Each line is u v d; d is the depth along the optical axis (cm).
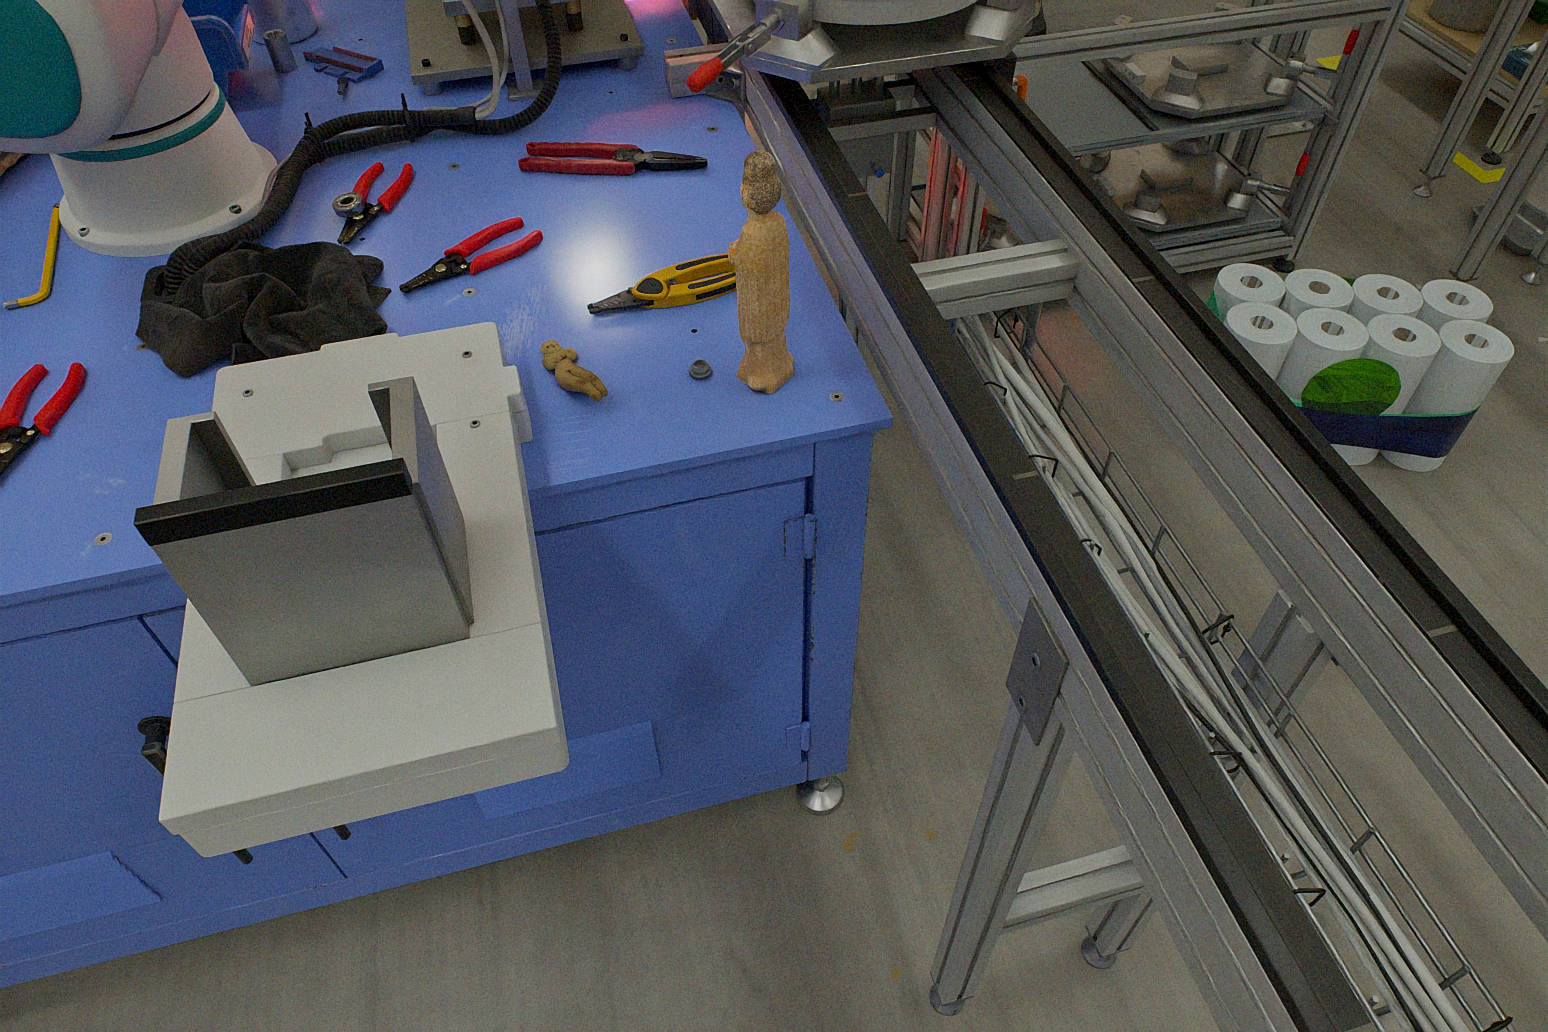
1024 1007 139.8
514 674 71.9
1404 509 198.7
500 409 89.8
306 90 141.4
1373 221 263.6
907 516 198.5
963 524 89.1
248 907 133.4
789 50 112.5
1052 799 93.3
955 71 126.9
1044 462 105.3
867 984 142.0
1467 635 71.0
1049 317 238.5
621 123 134.7
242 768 67.3
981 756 164.7
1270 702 90.7
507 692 70.9
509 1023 139.0
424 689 71.1
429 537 65.8
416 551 66.3
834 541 110.8
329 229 119.0
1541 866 65.6
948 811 158.6
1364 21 203.5
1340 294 197.9
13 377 102.3
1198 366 90.6
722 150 130.0
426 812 128.2
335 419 89.1
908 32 118.9
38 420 96.3
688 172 126.6
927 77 135.5
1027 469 81.8
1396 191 272.8
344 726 69.3
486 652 73.1
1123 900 127.5
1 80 88.3
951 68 127.9
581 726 123.6
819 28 113.5
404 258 115.1
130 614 91.3
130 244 114.8
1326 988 55.9
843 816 158.2
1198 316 93.4
